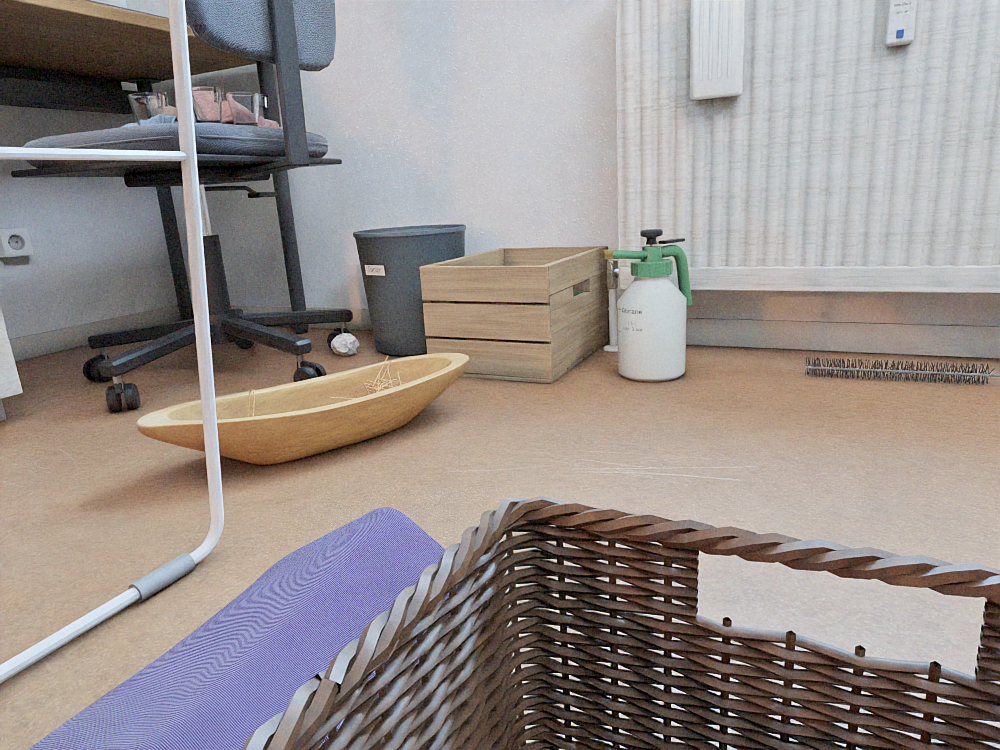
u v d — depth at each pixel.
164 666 0.466
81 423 1.205
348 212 1.817
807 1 1.135
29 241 1.730
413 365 1.152
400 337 1.536
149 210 2.075
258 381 1.416
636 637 0.345
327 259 1.890
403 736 0.270
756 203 1.252
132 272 2.038
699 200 1.294
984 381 1.130
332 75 1.727
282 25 1.222
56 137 1.204
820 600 0.583
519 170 1.573
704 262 1.325
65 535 0.787
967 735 0.285
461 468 0.907
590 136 1.481
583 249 1.534
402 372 1.146
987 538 0.663
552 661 0.373
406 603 0.271
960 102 1.081
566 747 0.381
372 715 0.254
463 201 1.658
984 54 1.053
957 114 1.087
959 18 1.055
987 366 1.107
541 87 1.500
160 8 1.916
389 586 0.521
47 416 1.260
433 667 0.287
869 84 1.129
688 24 1.225
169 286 2.154
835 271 1.223
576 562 0.350
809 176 1.202
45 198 1.803
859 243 1.200
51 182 1.814
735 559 0.653
